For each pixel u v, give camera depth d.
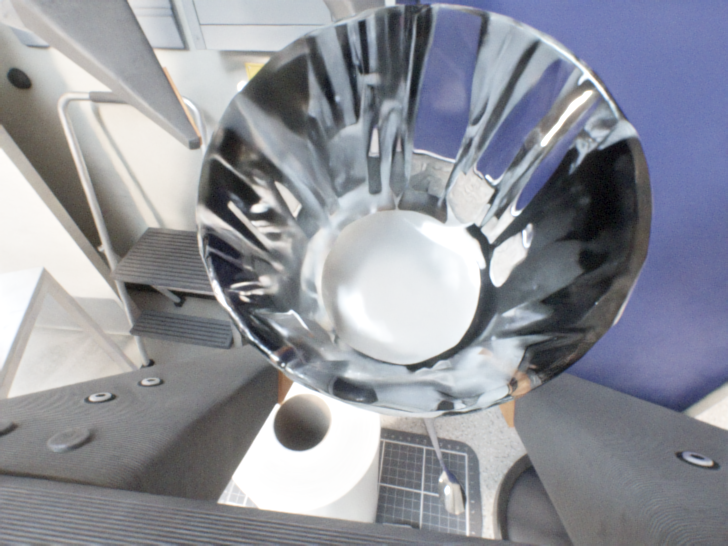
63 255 1.330
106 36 0.136
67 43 0.134
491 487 0.442
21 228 1.251
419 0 0.254
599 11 0.215
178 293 1.858
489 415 0.498
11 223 1.239
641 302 0.371
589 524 0.051
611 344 0.425
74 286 1.467
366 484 0.273
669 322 0.384
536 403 0.072
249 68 0.994
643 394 0.486
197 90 1.068
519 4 0.219
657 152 0.265
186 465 0.051
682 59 0.224
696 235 0.307
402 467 0.459
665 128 0.253
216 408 0.061
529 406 0.076
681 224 0.302
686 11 0.208
